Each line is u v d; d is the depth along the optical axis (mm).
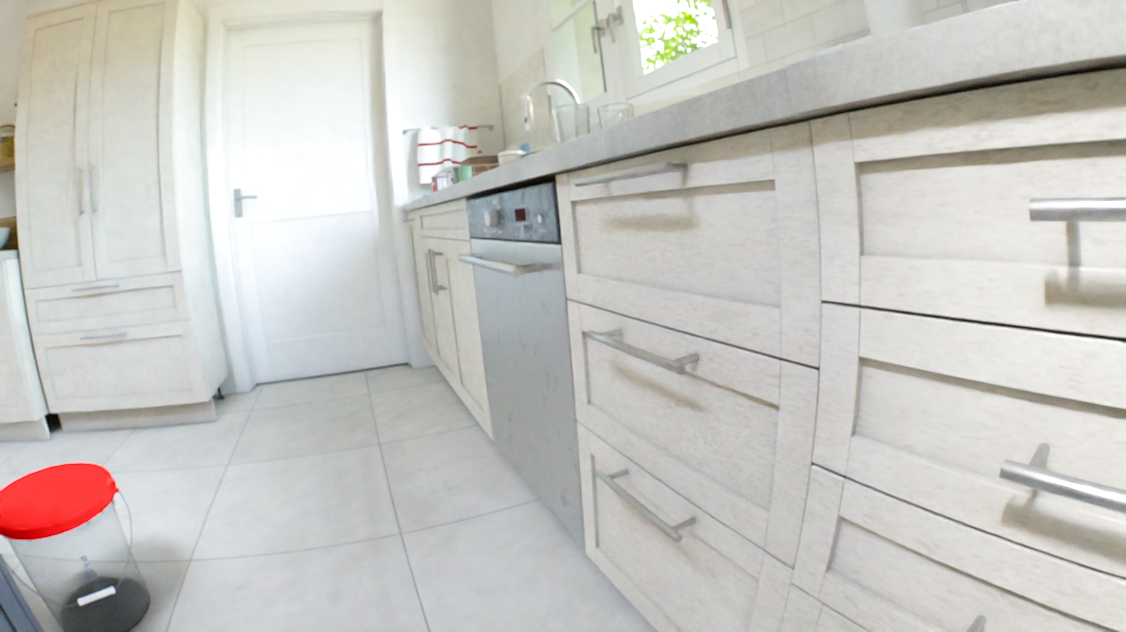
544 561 978
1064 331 168
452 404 2045
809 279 362
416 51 2580
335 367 2553
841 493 322
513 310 1084
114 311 1618
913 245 272
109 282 1604
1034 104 171
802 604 346
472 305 1429
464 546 1054
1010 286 199
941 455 245
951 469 232
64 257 1514
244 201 2352
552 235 833
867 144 292
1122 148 125
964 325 230
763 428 428
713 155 456
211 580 831
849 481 316
